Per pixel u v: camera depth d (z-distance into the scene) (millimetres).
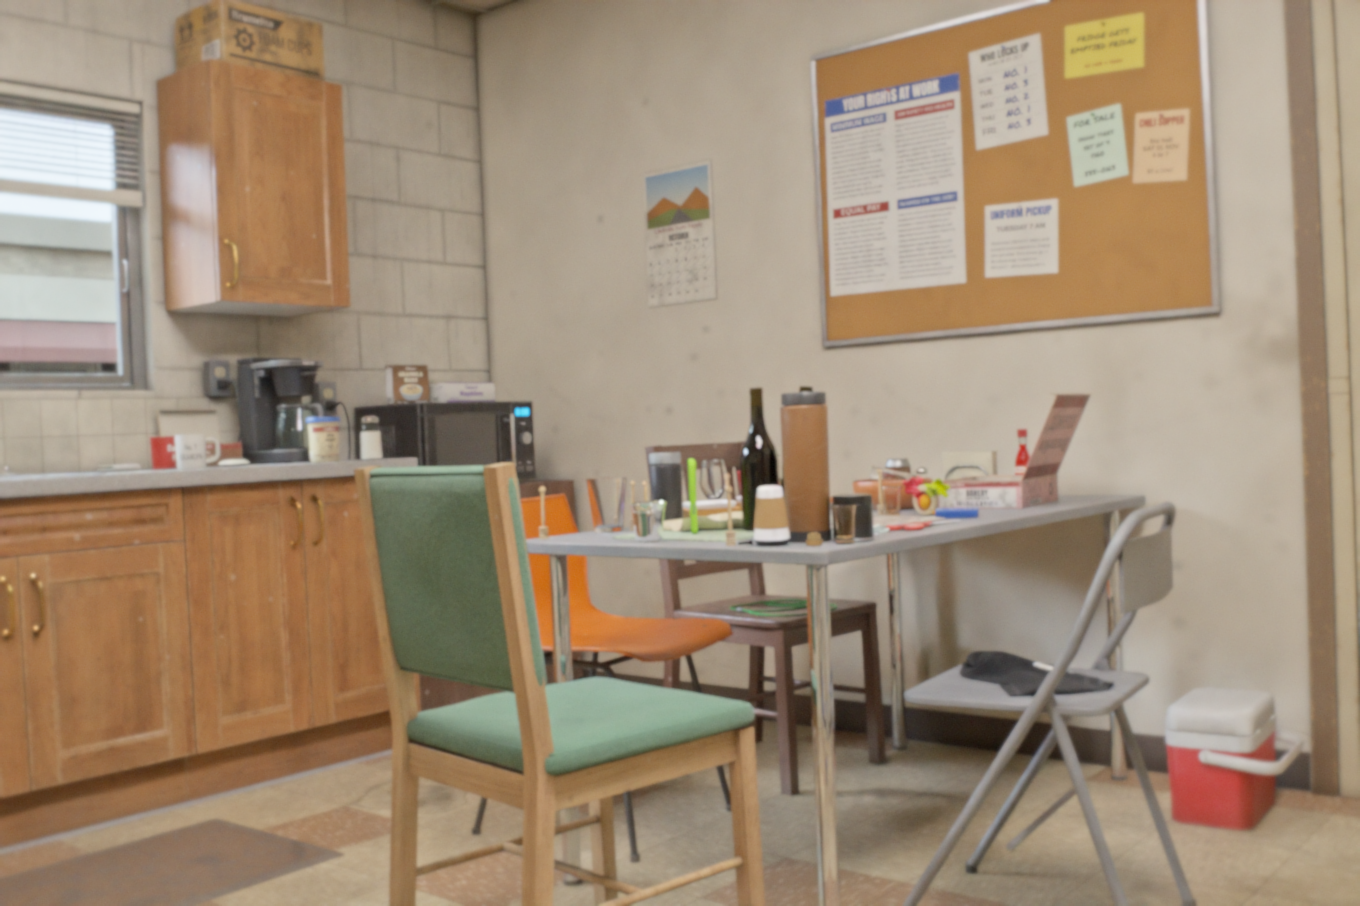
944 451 3806
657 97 4461
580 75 4692
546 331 4854
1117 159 3422
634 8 4513
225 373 4146
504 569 1959
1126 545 2188
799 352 4123
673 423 4471
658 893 2146
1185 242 3318
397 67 4752
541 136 4832
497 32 4965
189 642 3457
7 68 3683
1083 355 3521
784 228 4141
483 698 2380
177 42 4027
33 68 3740
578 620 3396
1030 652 3654
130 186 4025
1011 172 3620
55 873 2950
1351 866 2653
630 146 4549
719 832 3102
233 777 3616
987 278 3680
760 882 2288
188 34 3993
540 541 2729
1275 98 3173
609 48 4595
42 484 3129
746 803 2270
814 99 4026
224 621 3541
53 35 3787
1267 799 3036
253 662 3603
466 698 4337
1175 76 3315
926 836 3001
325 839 3167
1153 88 3353
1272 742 3073
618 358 4624
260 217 3944
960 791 3354
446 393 4538
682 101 4390
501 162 4977
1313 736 3162
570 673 2772
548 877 1986
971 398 3743
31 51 3737
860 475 3995
